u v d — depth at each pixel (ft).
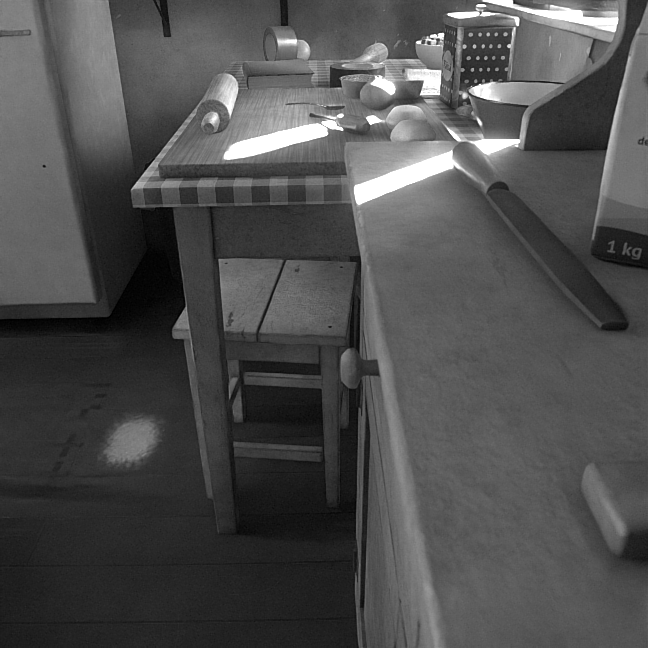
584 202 1.736
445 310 1.210
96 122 6.135
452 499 0.788
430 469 0.835
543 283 1.306
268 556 4.053
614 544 0.695
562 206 1.709
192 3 6.781
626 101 1.222
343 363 1.692
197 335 3.433
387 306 1.226
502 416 0.929
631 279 1.319
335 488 4.314
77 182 5.624
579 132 2.174
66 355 6.152
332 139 3.280
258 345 3.824
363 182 1.904
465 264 1.390
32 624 3.627
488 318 1.182
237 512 4.210
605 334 1.127
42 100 5.160
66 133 5.381
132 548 4.113
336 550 4.090
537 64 4.680
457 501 0.785
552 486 0.804
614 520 0.696
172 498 4.500
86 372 5.894
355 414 5.315
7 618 3.659
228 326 3.759
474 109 3.143
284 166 2.927
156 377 5.814
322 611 3.702
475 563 0.703
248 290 4.163
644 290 1.275
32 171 5.457
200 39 6.967
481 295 1.262
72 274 5.963
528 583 0.679
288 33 5.703
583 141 2.190
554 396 0.970
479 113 3.096
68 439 5.065
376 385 1.941
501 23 3.916
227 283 4.256
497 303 1.232
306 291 4.142
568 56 4.099
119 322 6.705
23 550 4.097
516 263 1.392
